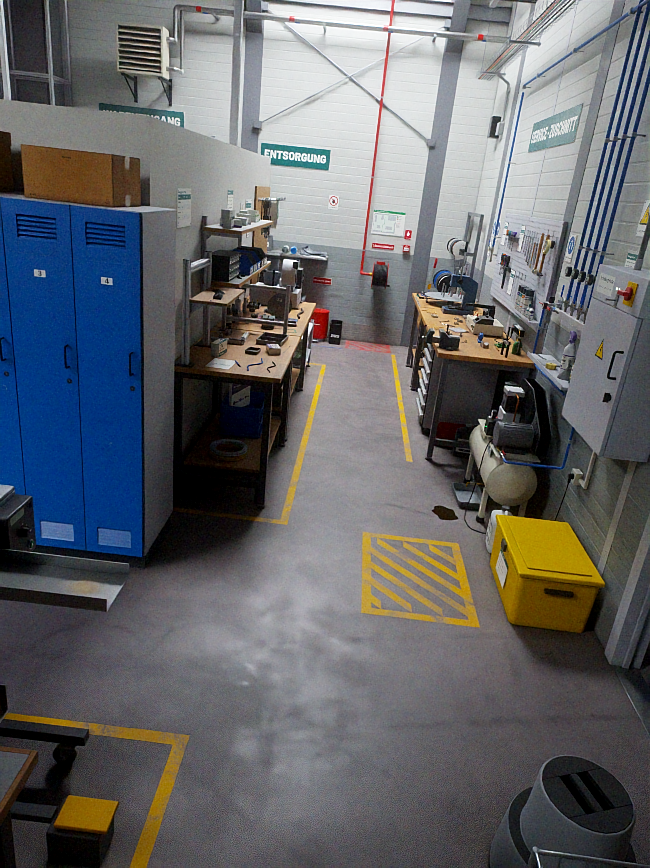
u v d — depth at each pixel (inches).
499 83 301.20
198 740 94.04
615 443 113.44
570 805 71.94
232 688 104.16
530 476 157.51
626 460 122.85
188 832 80.97
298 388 261.00
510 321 225.52
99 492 124.54
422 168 319.83
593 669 117.43
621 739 102.49
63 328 112.93
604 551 127.71
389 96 309.31
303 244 337.00
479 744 98.54
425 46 300.87
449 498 178.45
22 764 49.95
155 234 113.38
